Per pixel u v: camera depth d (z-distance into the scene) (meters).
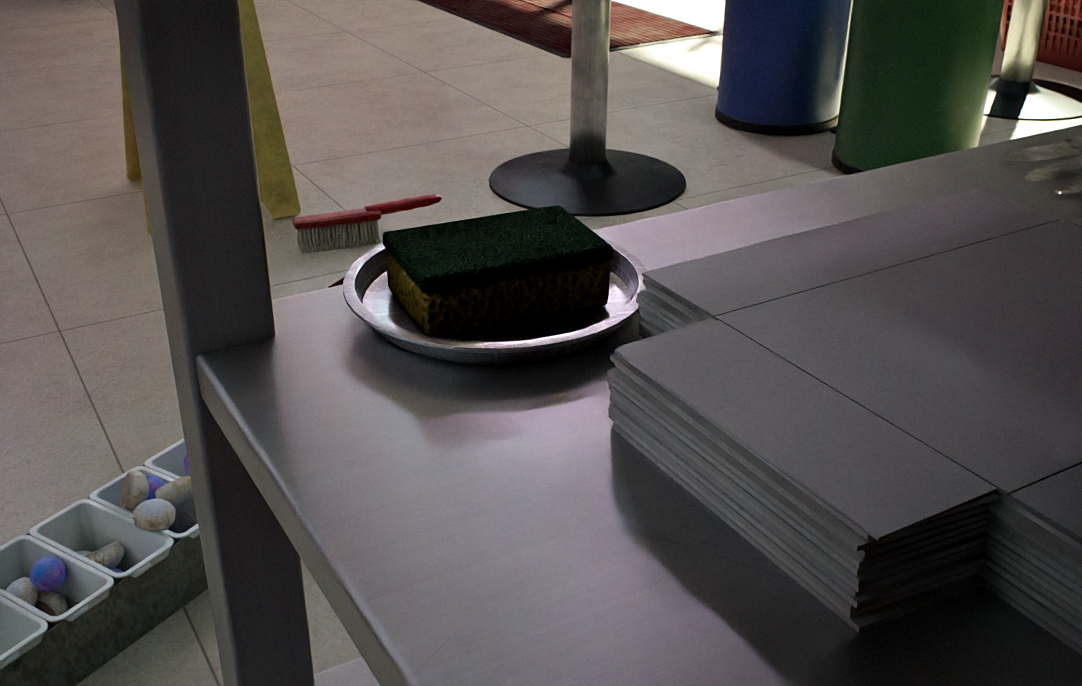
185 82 0.426
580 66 2.348
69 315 1.929
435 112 2.959
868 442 0.350
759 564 0.350
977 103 2.385
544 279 0.482
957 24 2.276
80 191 2.461
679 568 0.349
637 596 0.337
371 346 0.478
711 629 0.325
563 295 0.488
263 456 0.406
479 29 3.798
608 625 0.327
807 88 2.711
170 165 0.436
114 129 2.852
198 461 0.505
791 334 0.413
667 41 3.615
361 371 0.459
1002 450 0.345
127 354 1.805
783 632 0.323
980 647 0.317
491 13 3.983
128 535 1.284
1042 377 0.384
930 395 0.374
